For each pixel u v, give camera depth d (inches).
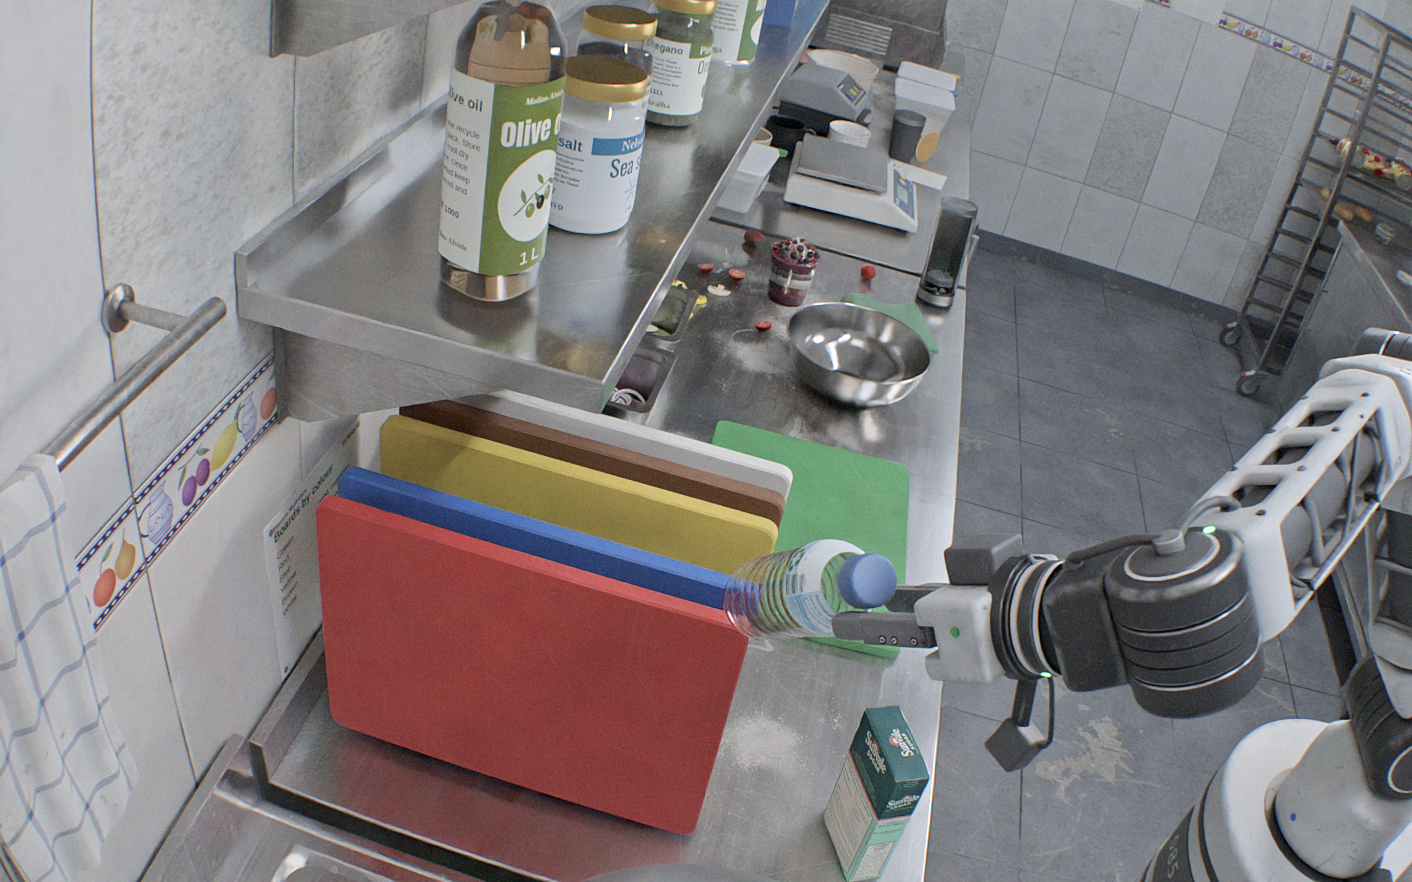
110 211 25.17
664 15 47.92
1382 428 24.31
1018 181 176.08
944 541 62.94
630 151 37.63
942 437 71.33
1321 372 26.82
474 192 32.02
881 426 71.00
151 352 24.90
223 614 37.85
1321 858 39.57
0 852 25.32
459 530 39.42
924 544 62.40
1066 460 137.51
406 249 36.19
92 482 27.65
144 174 26.18
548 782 43.77
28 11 18.96
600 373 32.37
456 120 31.17
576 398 32.55
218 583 36.92
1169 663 20.24
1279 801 42.19
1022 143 172.30
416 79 41.75
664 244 39.59
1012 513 126.52
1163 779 97.97
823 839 45.69
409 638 40.64
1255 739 45.79
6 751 20.54
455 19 43.50
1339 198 155.09
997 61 165.62
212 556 36.01
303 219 35.10
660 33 46.34
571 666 39.55
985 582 24.20
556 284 35.99
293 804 43.03
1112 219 175.90
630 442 44.52
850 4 143.21
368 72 37.42
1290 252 170.98
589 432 44.66
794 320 72.67
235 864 39.26
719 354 74.23
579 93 35.92
